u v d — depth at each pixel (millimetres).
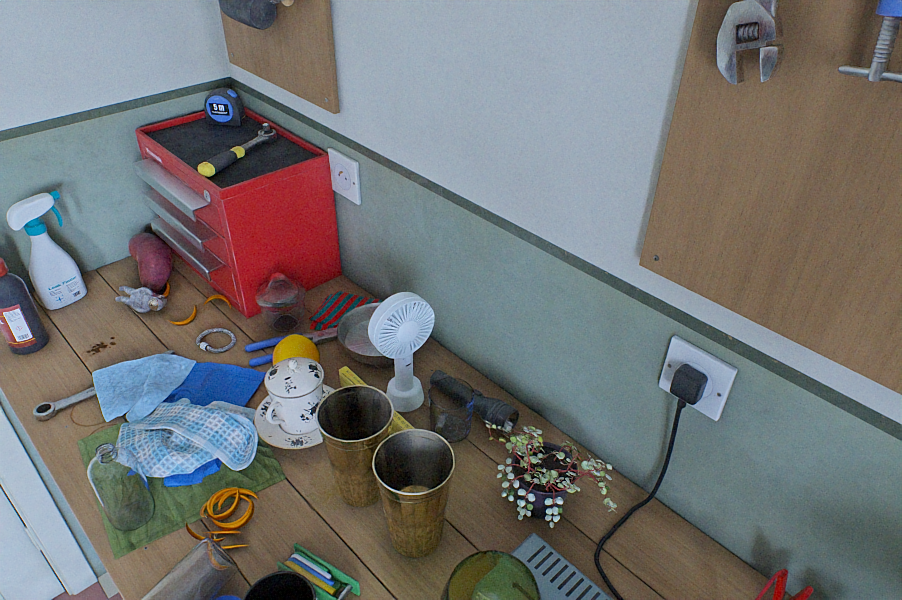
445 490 803
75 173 1277
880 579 747
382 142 1100
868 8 523
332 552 884
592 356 942
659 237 756
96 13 1180
